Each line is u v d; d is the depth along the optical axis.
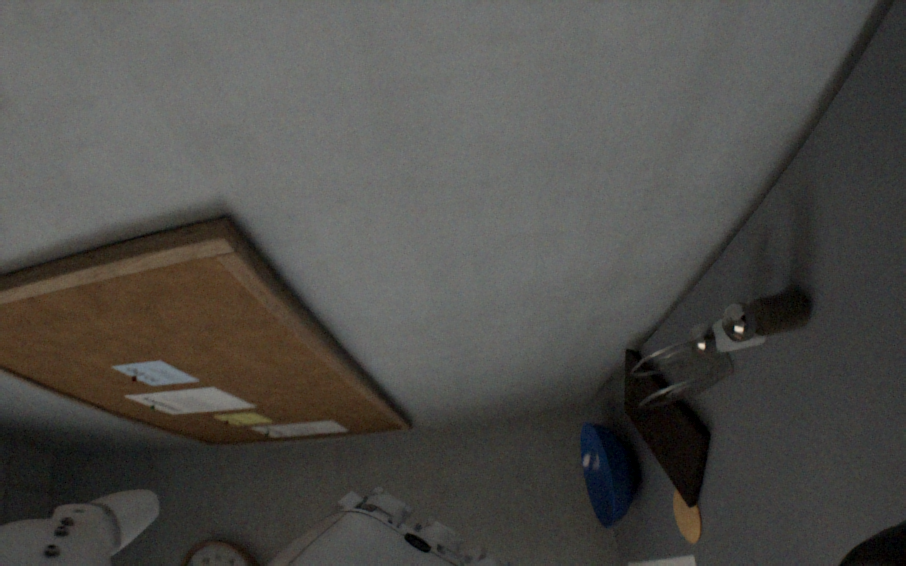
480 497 1.160
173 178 0.271
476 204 0.358
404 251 0.405
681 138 0.313
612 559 1.049
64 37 0.159
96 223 0.290
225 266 0.338
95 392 0.611
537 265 0.465
